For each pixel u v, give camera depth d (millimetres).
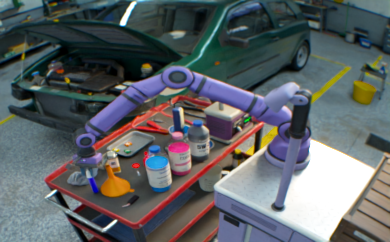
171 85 1081
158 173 1316
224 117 1423
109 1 5023
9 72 4608
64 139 3091
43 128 3267
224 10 2107
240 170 1336
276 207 1191
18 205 2634
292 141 892
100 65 2672
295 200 1222
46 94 2476
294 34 2924
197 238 2064
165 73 1055
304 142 1207
